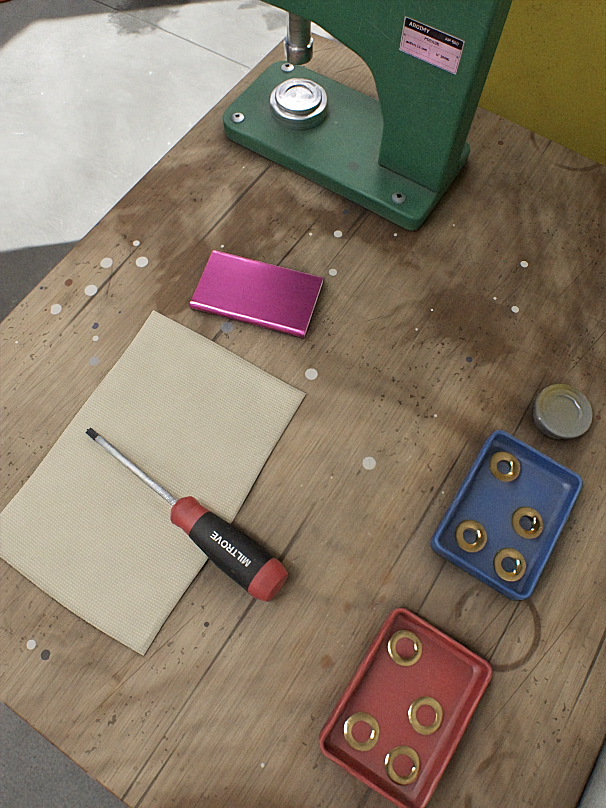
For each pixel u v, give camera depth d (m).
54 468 0.452
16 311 0.508
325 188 0.564
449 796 0.372
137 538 0.433
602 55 0.633
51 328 0.502
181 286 0.519
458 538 0.426
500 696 0.396
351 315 0.510
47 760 1.096
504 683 0.399
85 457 0.457
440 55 0.417
